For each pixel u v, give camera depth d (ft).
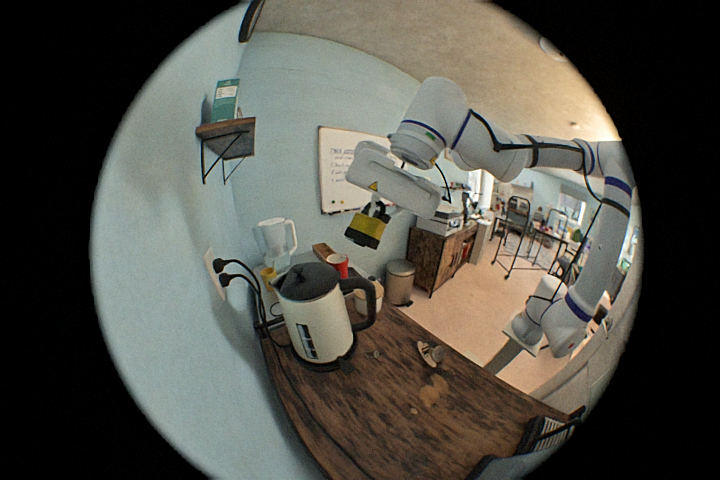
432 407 0.691
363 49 2.048
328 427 0.587
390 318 1.503
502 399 0.565
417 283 5.954
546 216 10.098
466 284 6.255
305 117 2.424
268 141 2.231
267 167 2.431
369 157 0.840
